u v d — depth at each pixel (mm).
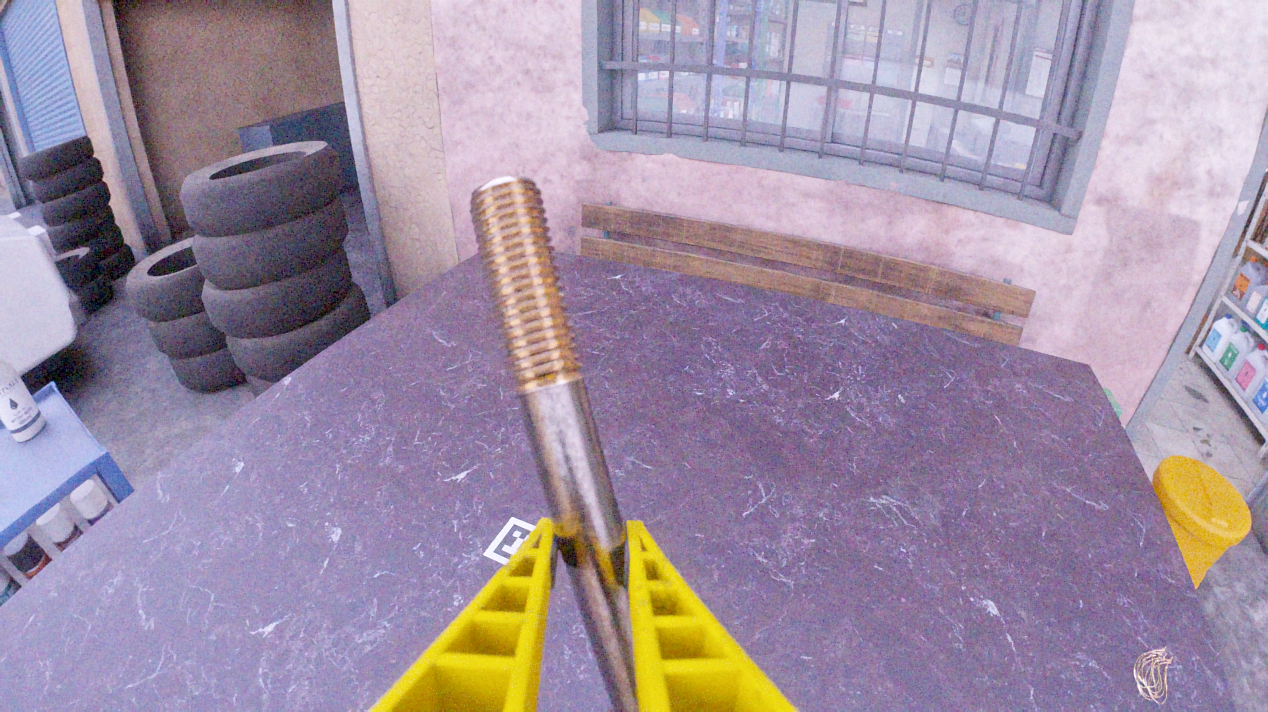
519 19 1454
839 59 1293
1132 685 342
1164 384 1225
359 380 725
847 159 1402
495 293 120
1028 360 826
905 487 580
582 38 1418
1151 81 893
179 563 430
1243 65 752
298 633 394
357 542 489
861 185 1355
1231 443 1823
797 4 1182
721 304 950
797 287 1494
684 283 1019
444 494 555
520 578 103
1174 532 1089
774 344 840
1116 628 396
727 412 694
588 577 120
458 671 74
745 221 1554
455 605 442
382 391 706
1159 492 1153
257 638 381
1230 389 2052
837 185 1381
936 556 495
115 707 288
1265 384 1777
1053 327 1317
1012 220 1230
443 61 1623
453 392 711
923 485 582
